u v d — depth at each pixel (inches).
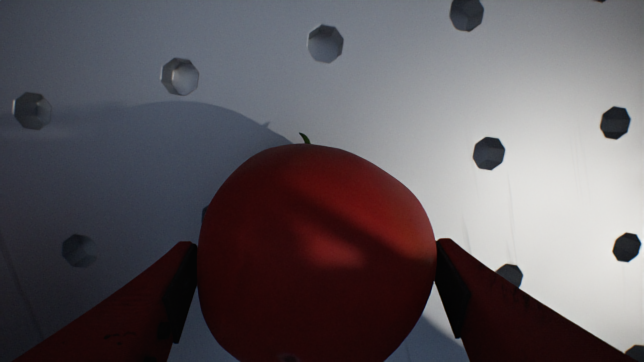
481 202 5.61
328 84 5.20
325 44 5.57
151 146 5.15
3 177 5.06
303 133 5.27
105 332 2.73
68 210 5.19
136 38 4.93
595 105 5.52
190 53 5.01
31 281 5.30
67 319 5.42
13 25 4.80
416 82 5.28
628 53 5.44
